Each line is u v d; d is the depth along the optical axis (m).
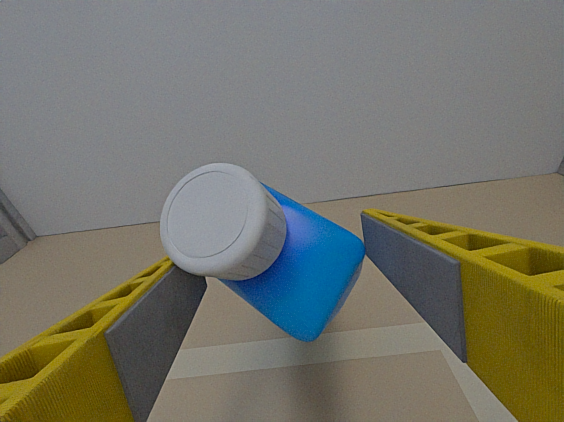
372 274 0.338
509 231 0.374
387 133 0.445
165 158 0.456
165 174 0.471
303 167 0.472
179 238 0.071
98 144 0.440
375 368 0.243
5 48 0.367
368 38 0.374
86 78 0.389
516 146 0.463
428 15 0.362
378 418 0.211
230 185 0.073
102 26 0.357
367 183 0.492
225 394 0.240
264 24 0.362
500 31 0.374
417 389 0.224
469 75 0.402
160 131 0.432
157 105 0.411
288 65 0.388
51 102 0.404
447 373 0.232
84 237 0.506
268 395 0.235
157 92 0.402
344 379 0.238
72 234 0.521
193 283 0.085
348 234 0.096
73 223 0.518
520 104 0.427
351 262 0.094
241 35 0.367
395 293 0.309
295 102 0.415
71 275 0.413
